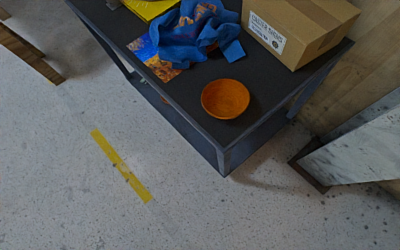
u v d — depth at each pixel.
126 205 1.267
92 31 1.008
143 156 1.369
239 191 1.252
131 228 1.220
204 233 1.184
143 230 1.211
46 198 1.316
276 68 0.637
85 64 1.675
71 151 1.417
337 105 1.004
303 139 1.336
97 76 1.624
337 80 0.899
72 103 1.552
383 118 0.548
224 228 1.186
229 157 0.718
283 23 0.546
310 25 0.537
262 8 0.569
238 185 1.264
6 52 1.778
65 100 1.566
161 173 1.322
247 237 1.162
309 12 0.552
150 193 1.283
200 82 0.638
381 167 0.699
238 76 0.636
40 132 1.485
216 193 1.257
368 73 0.770
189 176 1.304
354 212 1.169
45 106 1.560
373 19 0.637
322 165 1.029
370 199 1.186
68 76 1.644
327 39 0.564
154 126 1.440
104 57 1.687
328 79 0.932
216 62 0.660
